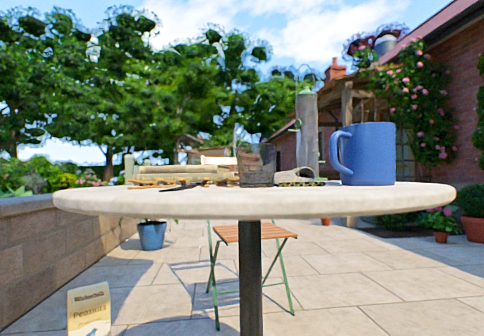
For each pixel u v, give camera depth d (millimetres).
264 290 1611
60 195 309
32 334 1187
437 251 2361
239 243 546
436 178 3611
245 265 533
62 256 1722
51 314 1362
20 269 1343
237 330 1193
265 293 1569
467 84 3155
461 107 3237
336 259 2181
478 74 3026
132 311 1379
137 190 366
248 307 530
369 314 1310
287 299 1488
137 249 2591
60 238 1698
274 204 210
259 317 536
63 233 1733
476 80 3049
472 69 3096
